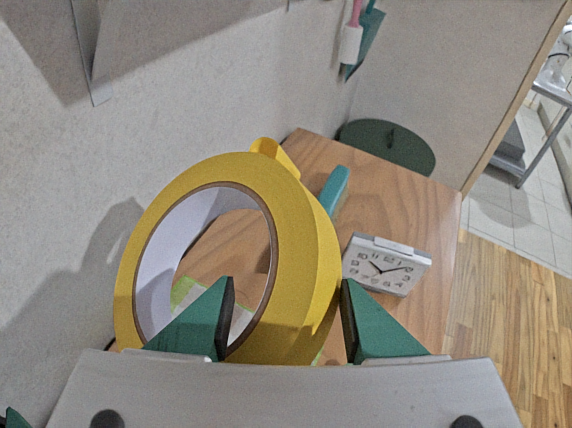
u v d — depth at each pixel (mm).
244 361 107
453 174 1573
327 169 717
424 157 1340
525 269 1662
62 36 205
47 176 248
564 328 1411
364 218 630
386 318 103
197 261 522
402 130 1461
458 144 1462
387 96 1476
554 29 946
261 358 104
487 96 1256
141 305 148
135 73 296
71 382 53
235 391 56
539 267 1685
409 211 659
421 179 737
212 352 93
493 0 1002
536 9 946
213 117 470
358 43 817
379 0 1144
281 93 674
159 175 407
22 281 256
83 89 248
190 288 487
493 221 1900
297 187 126
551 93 1655
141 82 309
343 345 455
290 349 101
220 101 469
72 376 55
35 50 190
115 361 59
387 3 1200
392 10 1211
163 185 424
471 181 1533
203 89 416
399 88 1425
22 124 206
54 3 185
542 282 1610
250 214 603
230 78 466
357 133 1386
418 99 1417
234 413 52
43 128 226
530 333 1383
